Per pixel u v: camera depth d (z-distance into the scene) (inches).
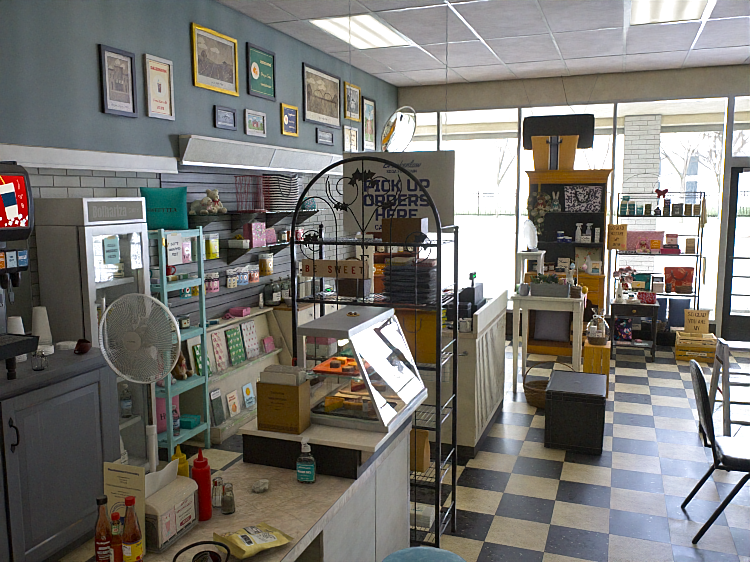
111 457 137.67
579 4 193.92
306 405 101.25
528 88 318.39
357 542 98.74
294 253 130.87
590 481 164.64
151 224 173.69
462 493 158.46
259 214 235.59
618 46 249.79
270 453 100.98
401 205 143.07
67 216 140.86
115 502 77.23
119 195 170.23
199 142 178.22
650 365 275.28
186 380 180.20
